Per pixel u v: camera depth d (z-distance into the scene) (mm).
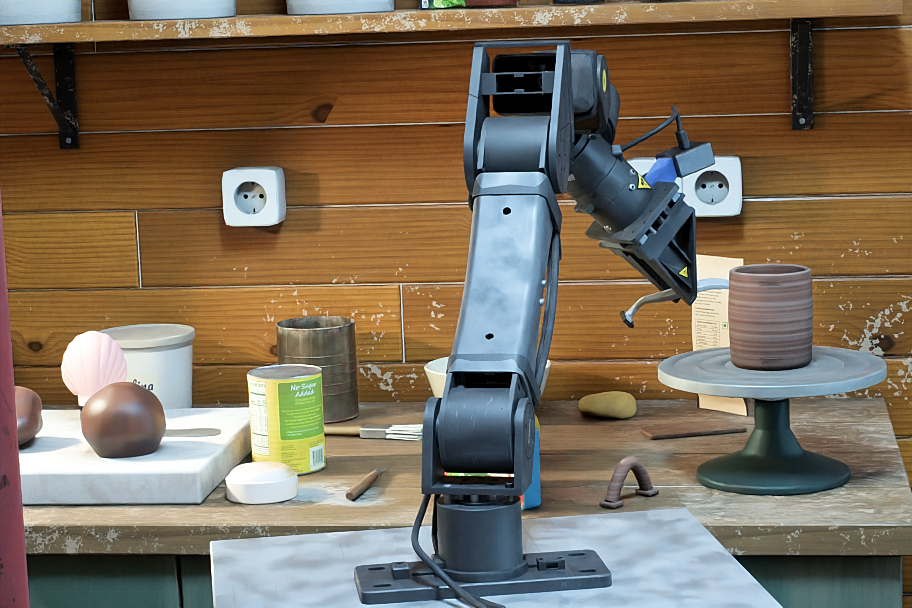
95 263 2552
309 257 2515
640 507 1988
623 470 1994
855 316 2438
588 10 2226
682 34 2418
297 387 2153
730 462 2068
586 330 2483
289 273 2522
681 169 2072
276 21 2273
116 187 2534
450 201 2482
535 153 1728
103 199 2538
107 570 2023
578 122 2021
